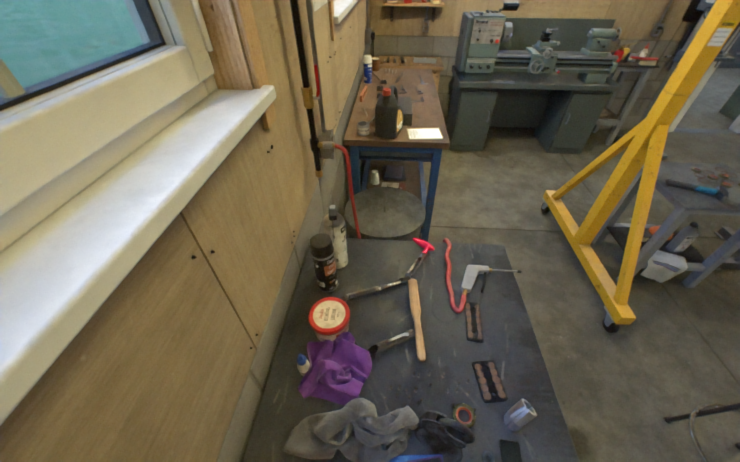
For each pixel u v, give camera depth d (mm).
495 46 2908
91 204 359
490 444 678
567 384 1641
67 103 334
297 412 723
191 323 480
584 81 3123
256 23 657
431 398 747
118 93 395
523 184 3039
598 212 1946
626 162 1729
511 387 767
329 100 1420
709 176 1850
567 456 663
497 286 996
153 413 408
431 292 977
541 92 3446
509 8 2868
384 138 1814
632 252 1695
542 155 3470
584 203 2816
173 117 526
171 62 486
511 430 696
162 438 427
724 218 2670
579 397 1594
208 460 544
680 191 1745
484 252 1108
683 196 1710
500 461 656
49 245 309
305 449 652
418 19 3280
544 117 3597
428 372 781
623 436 1467
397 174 2758
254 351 717
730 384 1646
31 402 266
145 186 386
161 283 413
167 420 436
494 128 3987
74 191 367
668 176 1861
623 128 3946
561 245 2414
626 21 3194
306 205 1106
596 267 1984
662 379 1663
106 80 381
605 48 2951
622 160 1760
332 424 656
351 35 2013
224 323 578
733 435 1473
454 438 633
